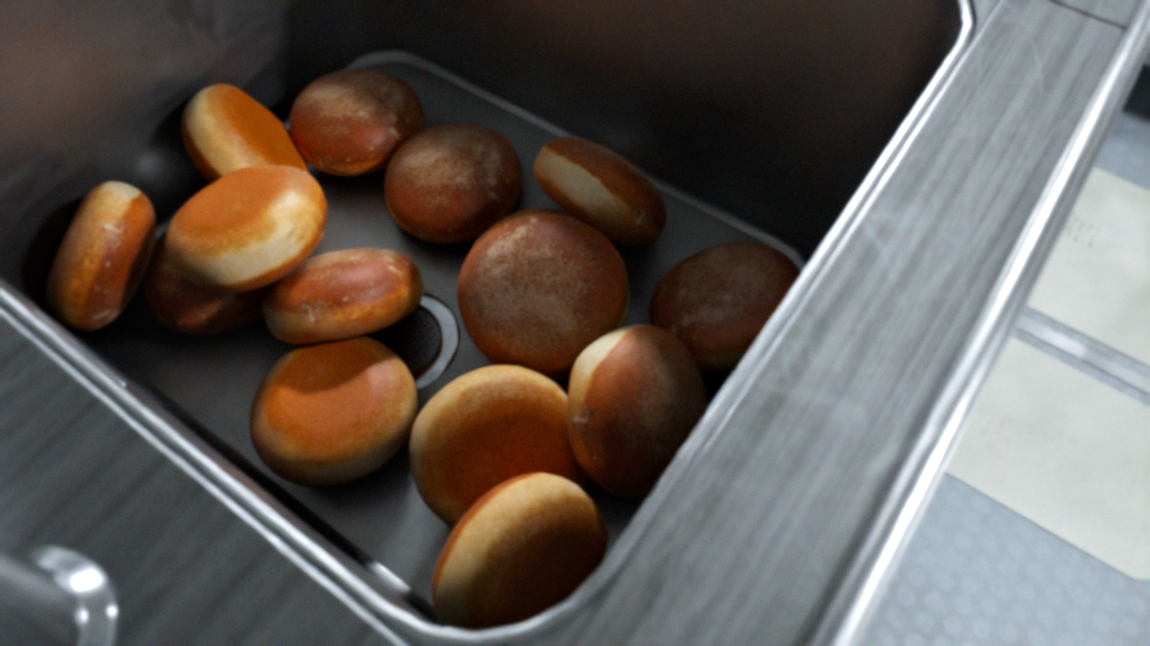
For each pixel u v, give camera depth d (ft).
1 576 0.578
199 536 0.730
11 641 0.580
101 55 1.491
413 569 1.377
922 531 3.667
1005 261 0.863
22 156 1.455
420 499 1.441
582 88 1.747
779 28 1.351
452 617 1.133
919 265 0.863
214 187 1.483
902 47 1.227
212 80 1.713
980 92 0.993
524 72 1.825
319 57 1.927
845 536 0.716
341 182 1.828
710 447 0.763
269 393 1.399
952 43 1.098
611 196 1.478
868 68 1.300
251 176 1.482
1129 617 3.446
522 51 1.779
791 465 0.751
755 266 1.448
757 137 1.549
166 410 1.475
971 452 3.849
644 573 0.704
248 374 1.580
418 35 1.965
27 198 1.498
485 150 1.687
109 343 1.624
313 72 1.933
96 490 0.755
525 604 1.169
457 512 1.291
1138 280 4.326
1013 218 0.892
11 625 0.579
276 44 1.807
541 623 0.686
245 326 1.637
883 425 0.769
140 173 1.673
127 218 1.454
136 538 0.730
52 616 0.626
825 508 0.730
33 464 0.770
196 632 0.687
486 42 1.831
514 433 1.289
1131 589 3.506
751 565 0.705
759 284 1.417
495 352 1.374
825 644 0.655
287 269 1.411
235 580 0.709
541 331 1.341
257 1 1.714
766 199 1.650
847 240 0.882
